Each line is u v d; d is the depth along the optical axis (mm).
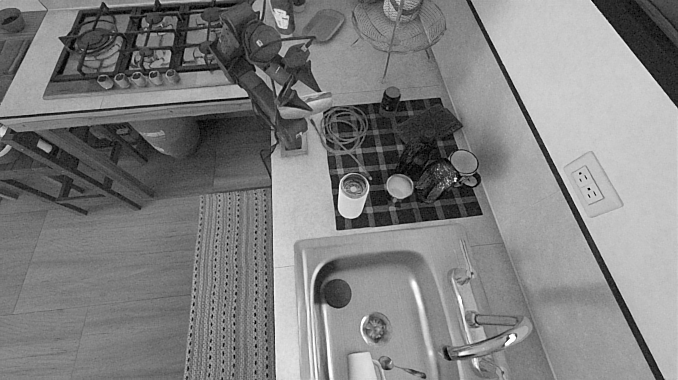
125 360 1435
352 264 862
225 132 1987
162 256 1658
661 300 450
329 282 858
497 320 579
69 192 1670
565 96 584
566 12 564
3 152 1174
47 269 1628
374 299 855
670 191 425
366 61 1112
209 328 1488
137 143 1848
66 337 1480
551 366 675
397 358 790
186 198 1815
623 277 504
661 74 418
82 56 1058
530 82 672
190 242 1693
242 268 1619
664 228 437
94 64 1099
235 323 1498
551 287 653
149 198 1769
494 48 783
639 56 444
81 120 1053
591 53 522
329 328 819
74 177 1343
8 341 1472
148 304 1547
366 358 738
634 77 457
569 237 593
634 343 485
